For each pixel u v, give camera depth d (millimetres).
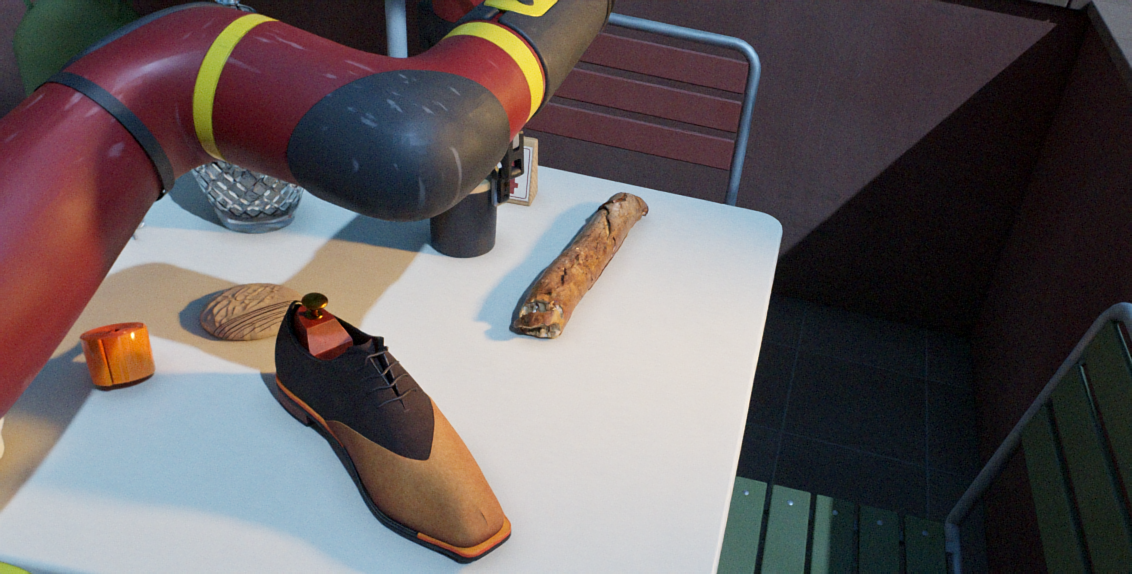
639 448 911
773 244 1285
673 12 2221
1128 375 1022
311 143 605
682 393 990
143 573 724
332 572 746
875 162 2318
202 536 758
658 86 1713
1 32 2579
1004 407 2005
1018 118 2194
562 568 779
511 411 928
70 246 550
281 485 811
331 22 2407
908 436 2151
